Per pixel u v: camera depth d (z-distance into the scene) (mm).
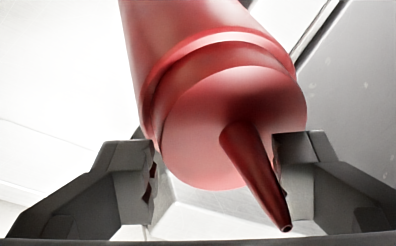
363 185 81
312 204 96
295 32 334
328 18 330
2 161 254
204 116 107
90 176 96
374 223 70
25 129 294
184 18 128
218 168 115
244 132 105
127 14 170
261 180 92
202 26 119
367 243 58
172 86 110
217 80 104
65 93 294
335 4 328
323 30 329
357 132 380
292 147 100
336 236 61
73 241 66
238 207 317
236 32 117
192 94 104
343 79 350
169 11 137
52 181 264
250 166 96
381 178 418
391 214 72
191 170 113
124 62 295
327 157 94
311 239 61
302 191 95
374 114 377
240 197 332
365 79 356
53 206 85
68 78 290
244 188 349
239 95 107
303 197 95
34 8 266
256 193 91
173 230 291
